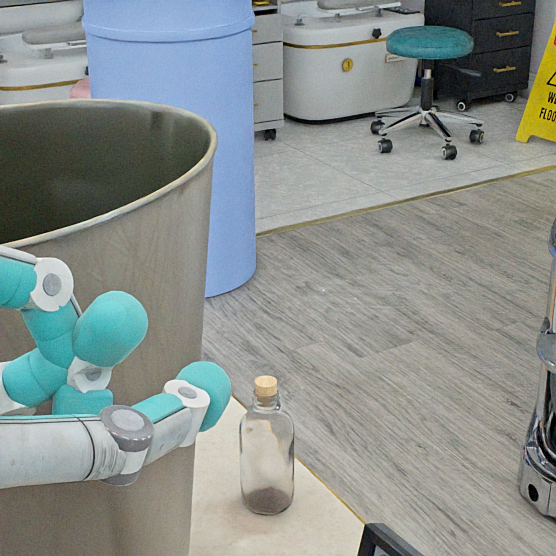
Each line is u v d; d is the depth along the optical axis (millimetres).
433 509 1967
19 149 610
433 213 3430
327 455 2139
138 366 481
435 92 4773
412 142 4178
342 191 3643
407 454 2138
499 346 2566
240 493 741
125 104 608
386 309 2768
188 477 568
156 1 2482
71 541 491
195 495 740
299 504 729
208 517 716
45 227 630
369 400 2338
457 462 2109
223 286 2864
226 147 2706
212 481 755
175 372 514
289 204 3528
